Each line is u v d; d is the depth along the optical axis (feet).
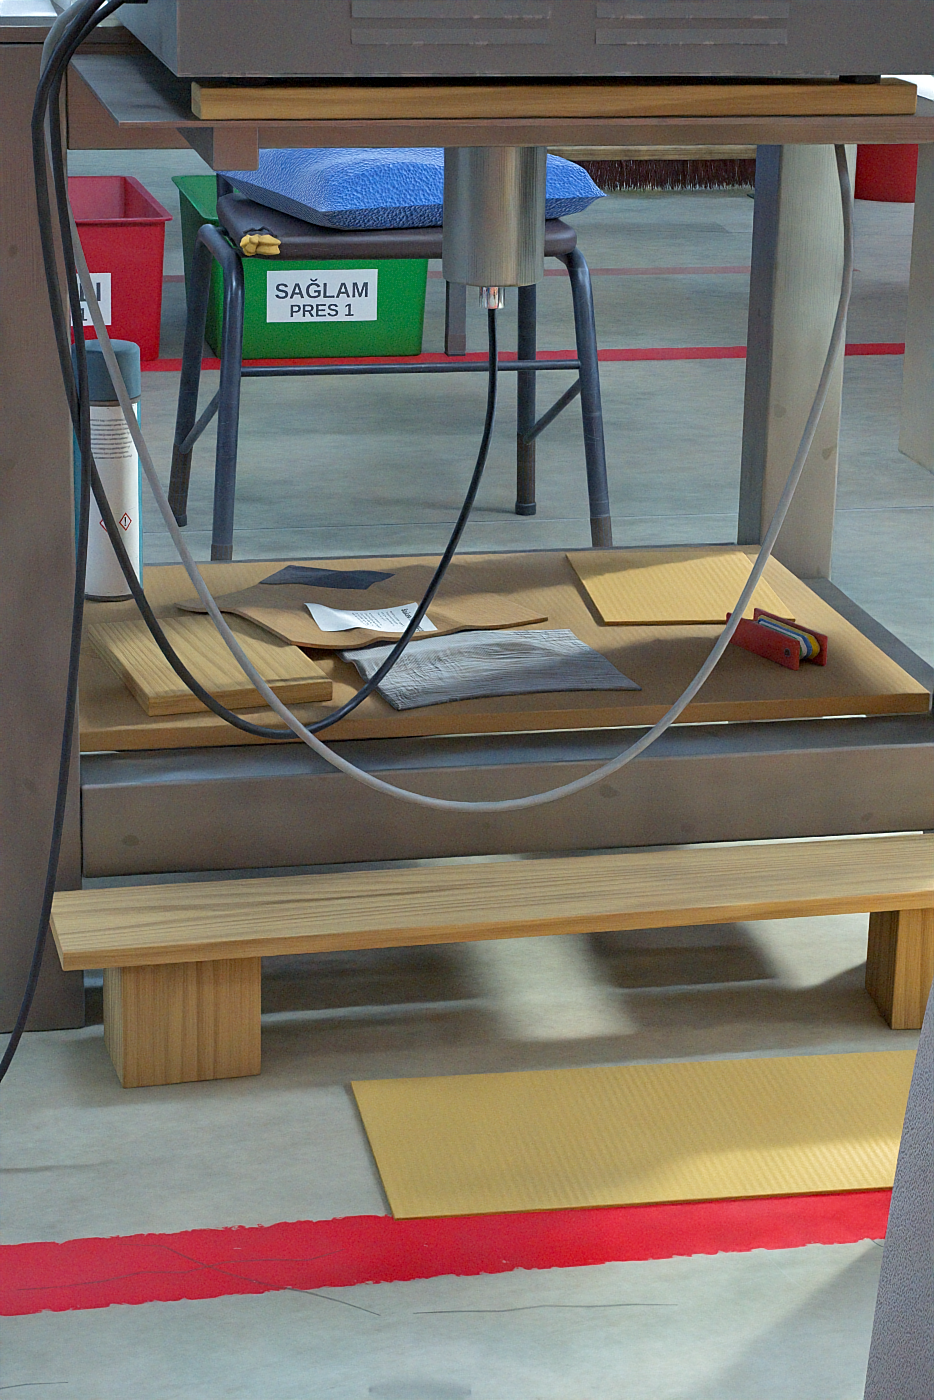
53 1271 6.808
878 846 8.296
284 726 8.208
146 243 16.185
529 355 13.015
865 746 8.306
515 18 6.162
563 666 8.720
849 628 9.177
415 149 11.782
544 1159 7.368
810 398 9.984
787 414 9.985
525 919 7.741
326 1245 6.950
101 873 7.949
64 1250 6.902
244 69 6.080
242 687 8.301
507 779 8.107
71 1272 6.806
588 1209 7.145
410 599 9.300
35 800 7.849
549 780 8.134
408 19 6.118
